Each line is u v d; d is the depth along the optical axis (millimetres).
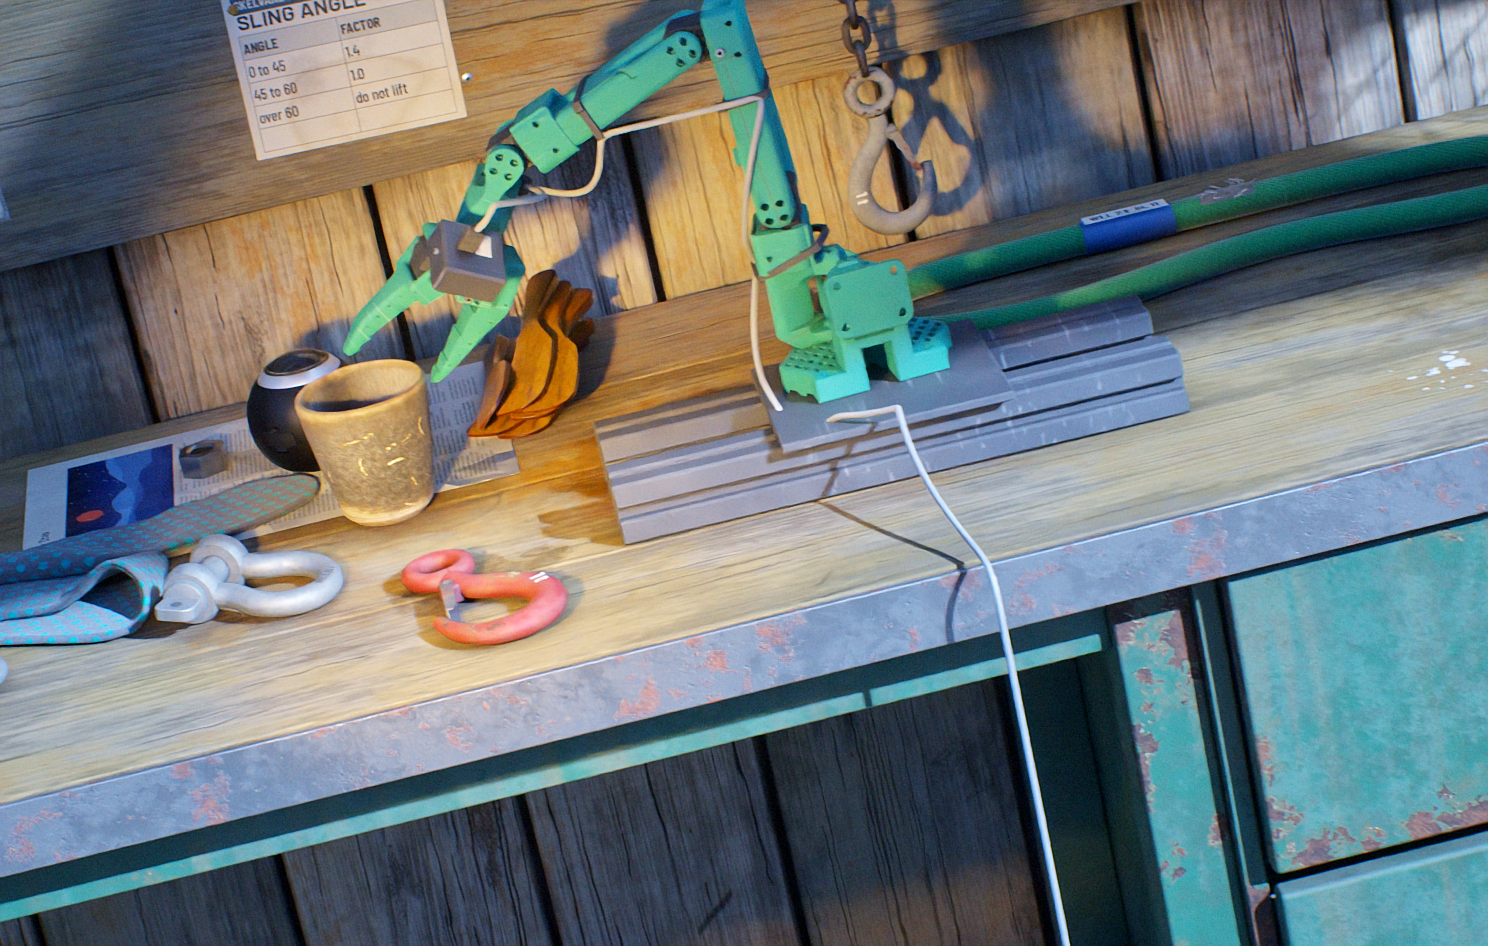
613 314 2867
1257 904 2457
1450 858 2444
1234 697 2407
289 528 2599
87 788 2288
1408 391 2425
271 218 2834
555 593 2363
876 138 2784
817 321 2525
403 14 2760
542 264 2873
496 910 3044
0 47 2731
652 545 2444
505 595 2403
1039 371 2470
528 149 2472
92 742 2339
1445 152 2770
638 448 2519
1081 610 2335
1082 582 2329
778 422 2464
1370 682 2395
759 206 2468
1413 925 2456
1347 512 2337
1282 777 2409
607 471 2464
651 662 2309
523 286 2877
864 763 3044
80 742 2342
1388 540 2365
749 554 2399
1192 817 2442
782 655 2319
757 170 2459
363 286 2861
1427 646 2392
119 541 2614
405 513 2562
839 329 2455
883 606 2317
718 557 2405
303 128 2778
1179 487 2359
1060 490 2392
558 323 2755
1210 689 2403
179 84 2757
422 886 3029
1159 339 2479
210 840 2369
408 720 2301
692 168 2863
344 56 2765
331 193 2799
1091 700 2927
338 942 3036
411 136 2792
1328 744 2405
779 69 2811
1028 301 2648
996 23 2821
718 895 3066
